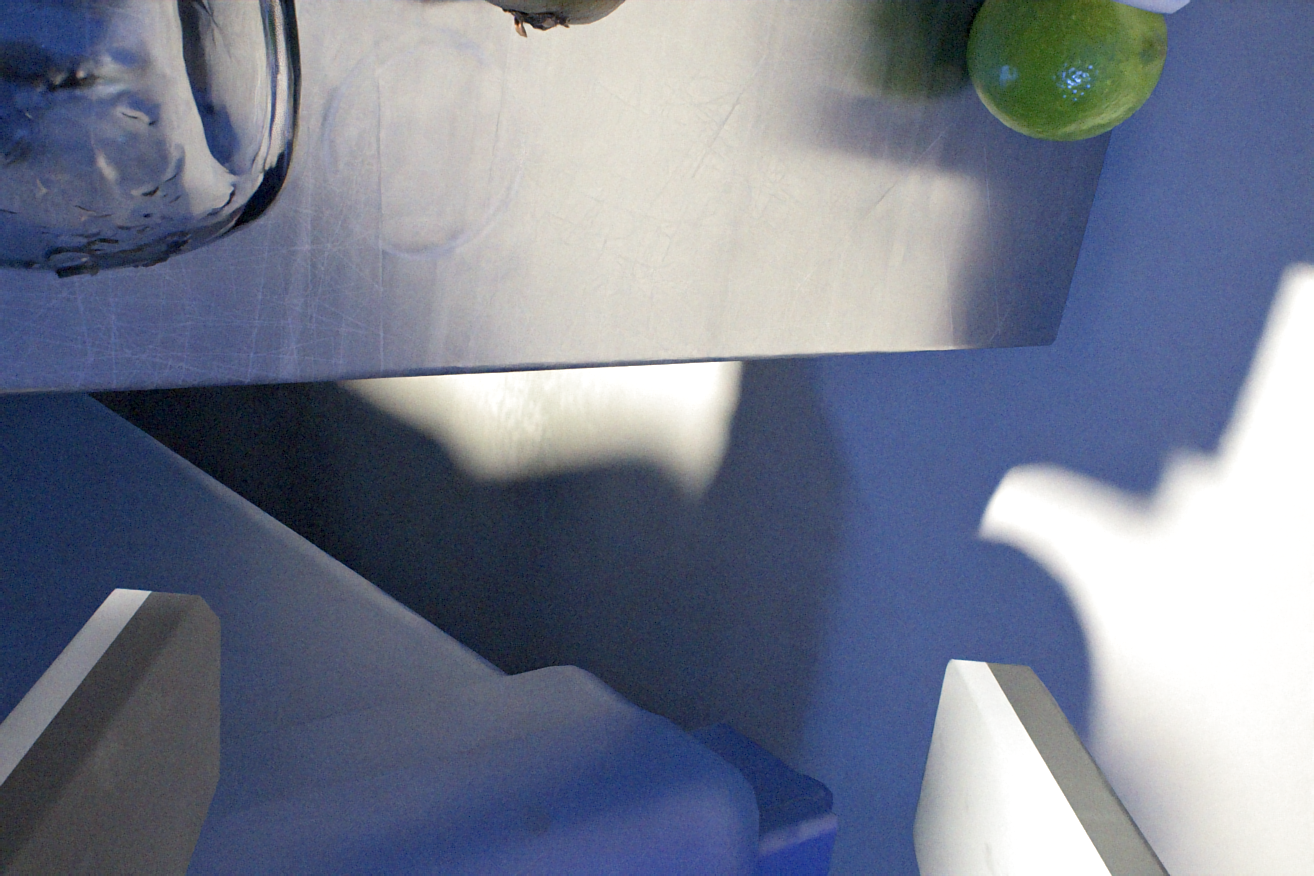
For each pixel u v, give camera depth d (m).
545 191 0.386
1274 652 0.527
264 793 0.451
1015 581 0.605
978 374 0.612
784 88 0.429
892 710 0.659
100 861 0.102
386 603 0.632
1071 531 0.584
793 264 0.456
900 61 0.456
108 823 0.103
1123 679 0.572
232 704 0.529
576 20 0.341
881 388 0.650
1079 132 0.449
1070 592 0.587
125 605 0.128
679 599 0.759
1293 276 0.512
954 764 0.132
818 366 0.677
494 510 0.874
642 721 0.523
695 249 0.428
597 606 0.809
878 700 0.664
